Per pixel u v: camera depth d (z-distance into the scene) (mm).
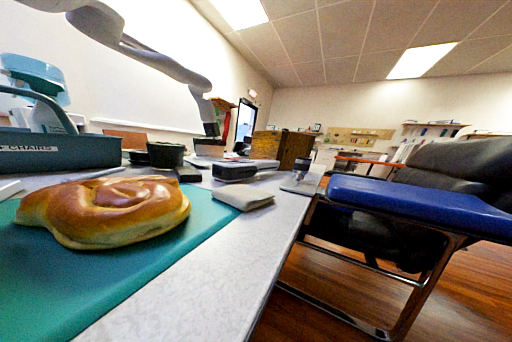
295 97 4407
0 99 1104
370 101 3673
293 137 526
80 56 1396
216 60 2557
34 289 83
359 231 560
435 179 517
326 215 631
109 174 310
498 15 1723
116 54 1589
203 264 112
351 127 3989
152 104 2029
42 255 105
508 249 1265
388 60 2727
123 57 1641
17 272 92
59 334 67
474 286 845
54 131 346
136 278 95
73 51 1305
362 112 3800
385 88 3490
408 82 3299
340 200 234
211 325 76
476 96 2938
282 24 2154
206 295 90
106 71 1568
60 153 289
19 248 109
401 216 207
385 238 524
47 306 76
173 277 100
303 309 636
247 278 104
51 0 226
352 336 560
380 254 520
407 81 3302
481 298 773
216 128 723
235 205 201
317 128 4144
